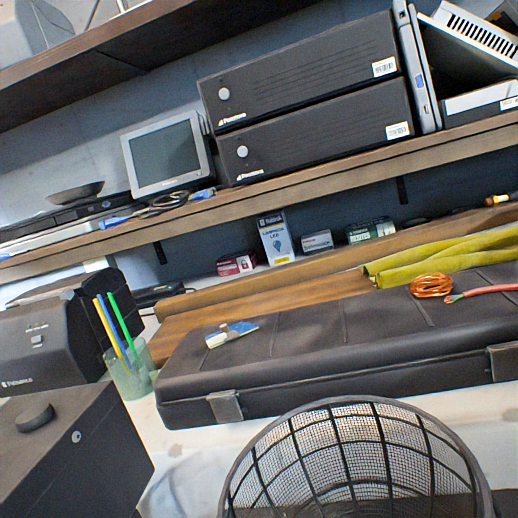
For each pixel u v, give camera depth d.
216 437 0.336
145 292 0.805
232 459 0.326
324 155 0.564
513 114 0.480
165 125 0.788
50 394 0.273
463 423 0.275
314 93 0.537
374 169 0.537
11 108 0.784
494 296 0.320
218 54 0.790
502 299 0.312
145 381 0.453
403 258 0.533
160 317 0.676
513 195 0.644
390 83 0.518
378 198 0.829
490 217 0.644
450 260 0.461
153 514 0.369
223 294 0.667
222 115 0.568
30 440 0.219
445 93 0.664
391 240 0.650
